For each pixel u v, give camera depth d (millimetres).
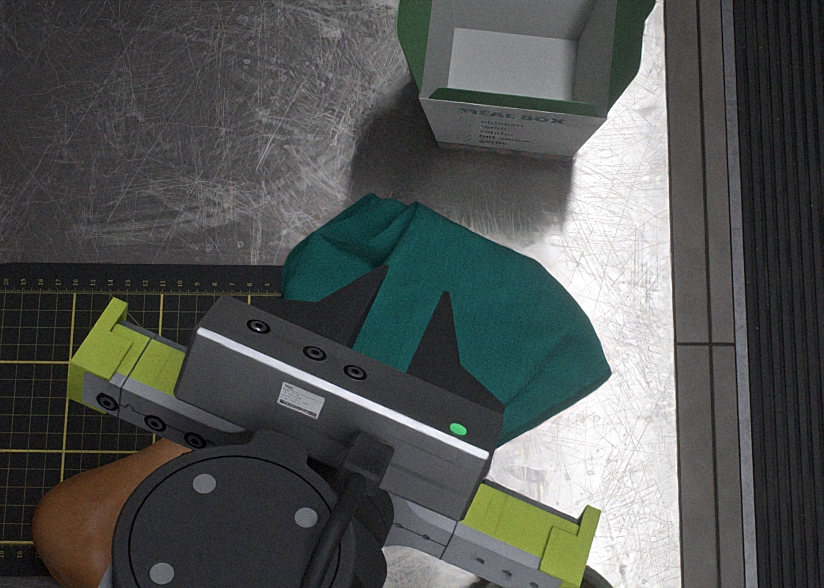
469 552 464
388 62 824
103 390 468
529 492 765
